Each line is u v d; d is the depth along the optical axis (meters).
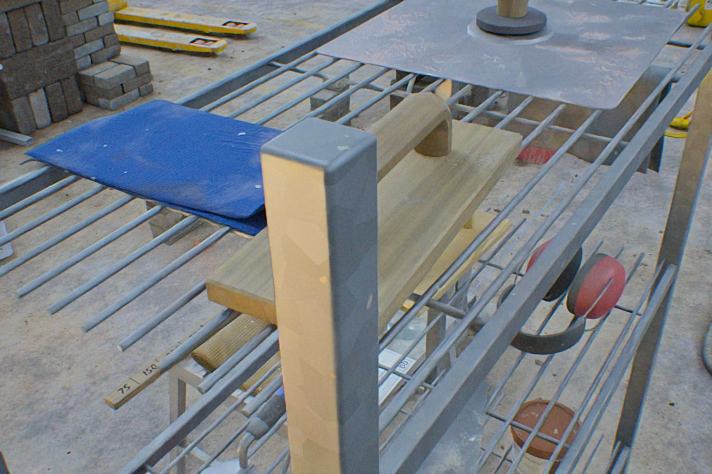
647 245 3.040
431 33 0.881
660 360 2.489
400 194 0.543
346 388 0.296
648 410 2.309
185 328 2.691
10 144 3.971
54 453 2.234
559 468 0.837
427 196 0.540
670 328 2.619
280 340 0.298
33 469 2.187
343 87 3.881
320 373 0.293
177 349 0.440
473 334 2.622
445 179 0.560
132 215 3.343
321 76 0.808
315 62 4.843
